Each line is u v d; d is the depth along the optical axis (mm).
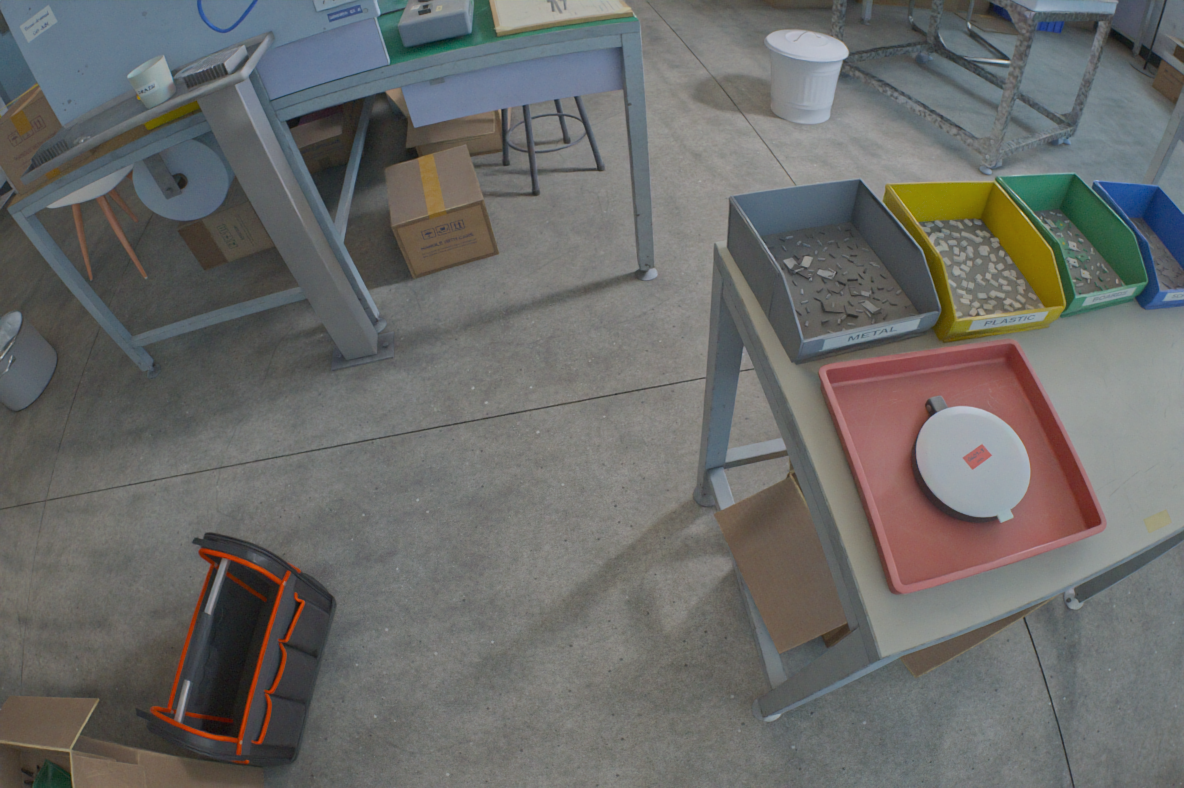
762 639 994
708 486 1262
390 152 2282
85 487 1492
